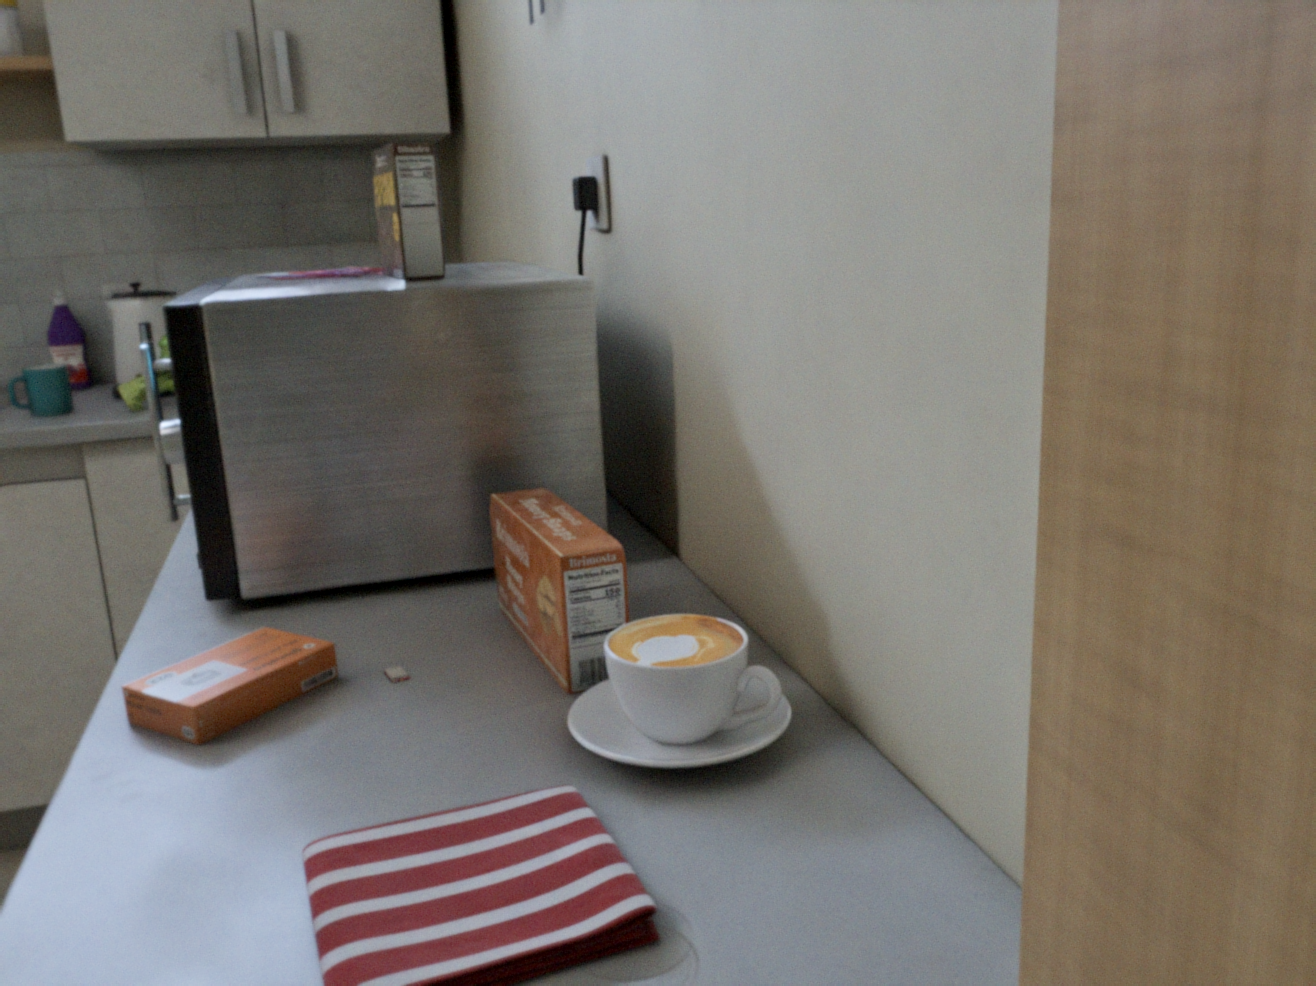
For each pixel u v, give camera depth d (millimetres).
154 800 711
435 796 702
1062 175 246
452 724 800
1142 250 222
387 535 1068
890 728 724
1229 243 200
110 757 772
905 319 648
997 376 563
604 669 844
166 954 560
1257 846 208
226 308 984
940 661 651
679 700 711
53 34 2200
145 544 2220
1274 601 198
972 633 613
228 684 810
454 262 2831
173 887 617
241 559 1035
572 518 912
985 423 578
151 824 683
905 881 594
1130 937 249
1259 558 200
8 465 2138
